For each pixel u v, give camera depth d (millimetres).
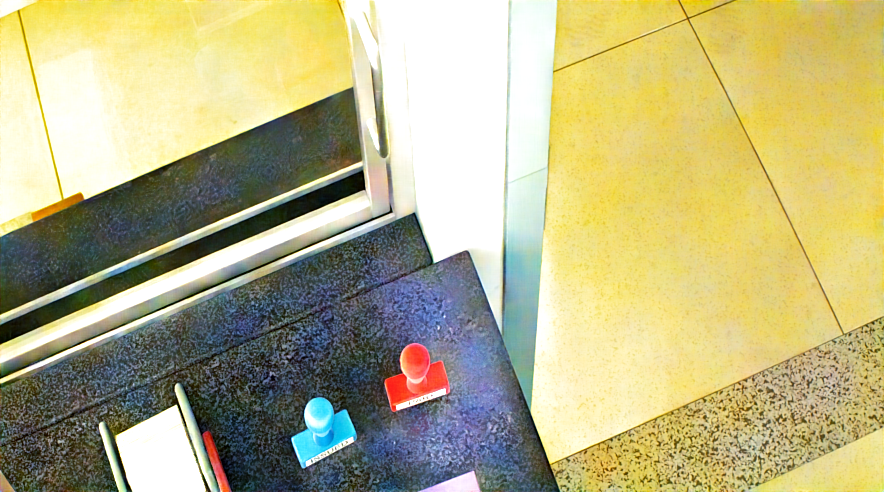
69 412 1213
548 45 1013
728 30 2361
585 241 2254
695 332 2162
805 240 2189
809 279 2162
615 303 2204
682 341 2160
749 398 2106
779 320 2145
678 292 2193
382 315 1197
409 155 1156
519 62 1018
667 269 2211
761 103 2296
